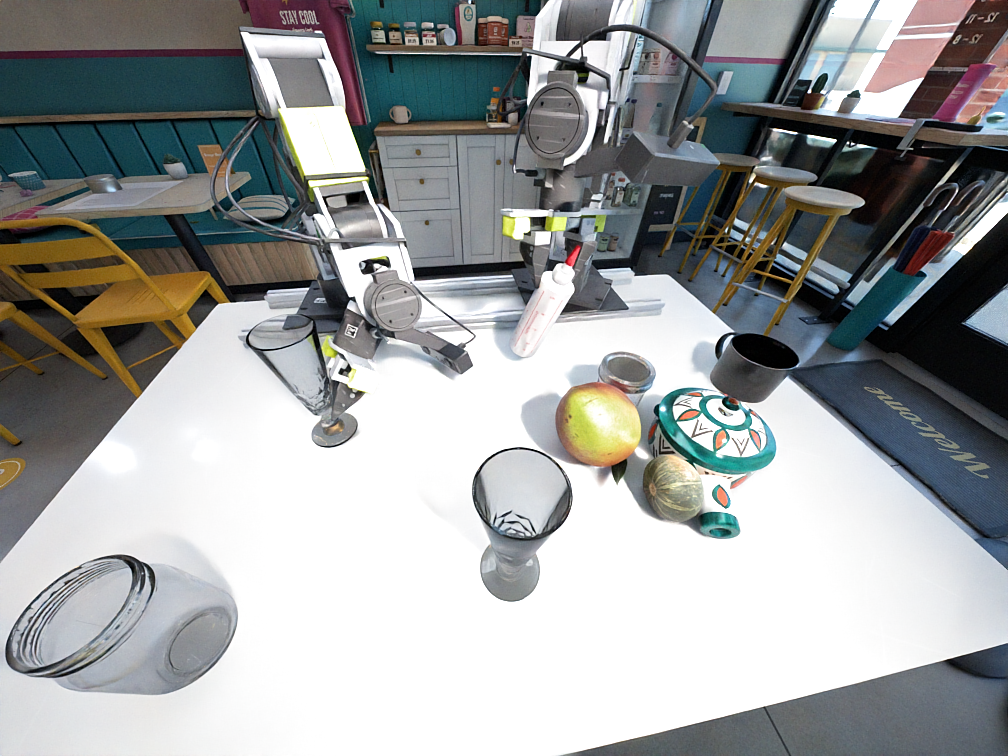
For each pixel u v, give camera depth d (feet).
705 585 1.096
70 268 6.417
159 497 1.304
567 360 1.936
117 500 1.293
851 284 6.294
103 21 5.399
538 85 1.063
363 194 1.257
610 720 0.866
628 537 1.209
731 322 6.816
